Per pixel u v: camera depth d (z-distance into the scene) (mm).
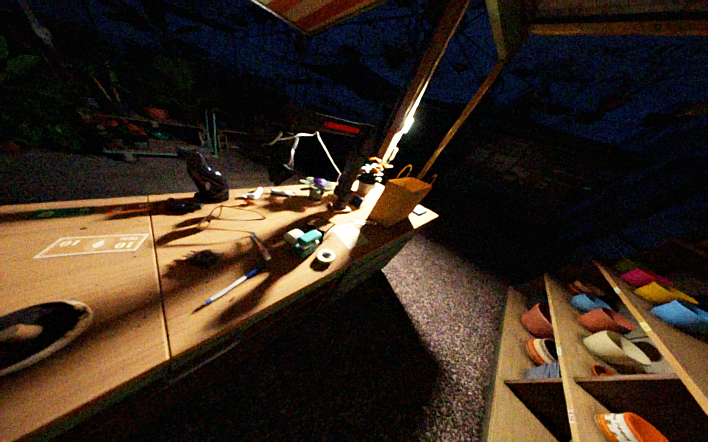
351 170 643
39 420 198
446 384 959
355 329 1084
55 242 368
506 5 932
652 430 569
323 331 1031
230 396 727
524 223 3758
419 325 1220
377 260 983
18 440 187
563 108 2688
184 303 332
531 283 1613
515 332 1274
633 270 978
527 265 2396
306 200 817
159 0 4623
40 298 287
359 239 655
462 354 1122
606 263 1164
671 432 595
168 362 270
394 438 742
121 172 1867
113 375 238
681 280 961
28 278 305
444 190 4680
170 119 2683
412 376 950
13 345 221
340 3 1019
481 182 4052
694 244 983
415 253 1955
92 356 248
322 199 869
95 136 2195
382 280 1491
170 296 337
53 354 240
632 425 565
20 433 189
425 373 977
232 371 791
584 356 864
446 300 1475
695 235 1011
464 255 2193
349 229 696
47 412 203
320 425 721
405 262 1773
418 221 935
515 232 3469
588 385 712
